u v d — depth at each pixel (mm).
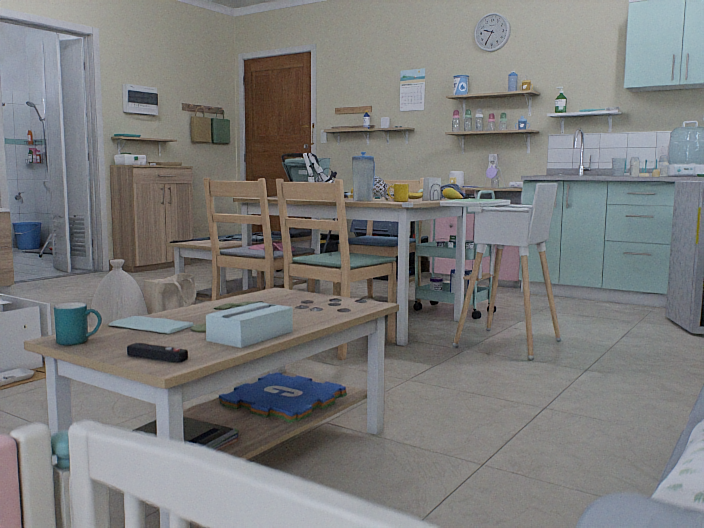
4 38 7372
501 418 2400
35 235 7523
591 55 4998
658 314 4215
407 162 5986
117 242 5897
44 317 3025
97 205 5811
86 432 733
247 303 2107
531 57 5254
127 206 5763
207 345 1669
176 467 644
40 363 2978
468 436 2233
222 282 3954
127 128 5980
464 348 3363
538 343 3472
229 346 1660
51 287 5062
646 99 4816
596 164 5060
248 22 6866
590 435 2249
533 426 2326
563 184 4669
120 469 697
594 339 3564
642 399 2613
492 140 5510
